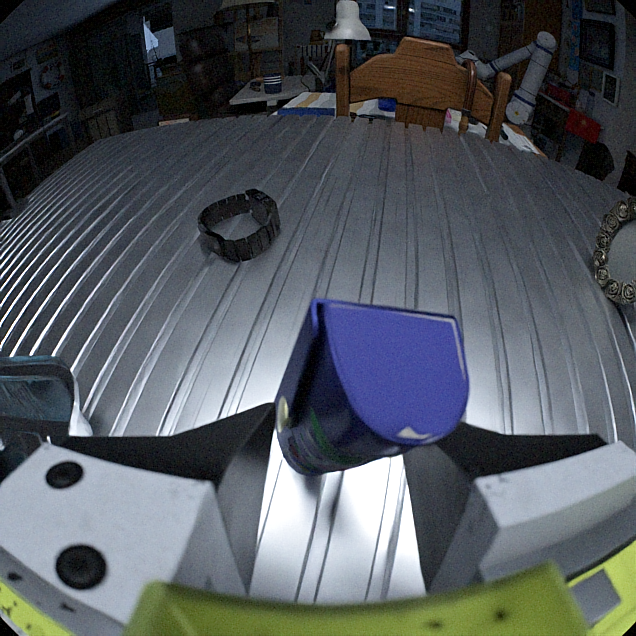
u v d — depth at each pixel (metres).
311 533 0.146
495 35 2.514
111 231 0.325
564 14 1.257
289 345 0.222
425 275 0.264
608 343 0.213
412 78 0.669
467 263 0.274
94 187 0.423
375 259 0.294
